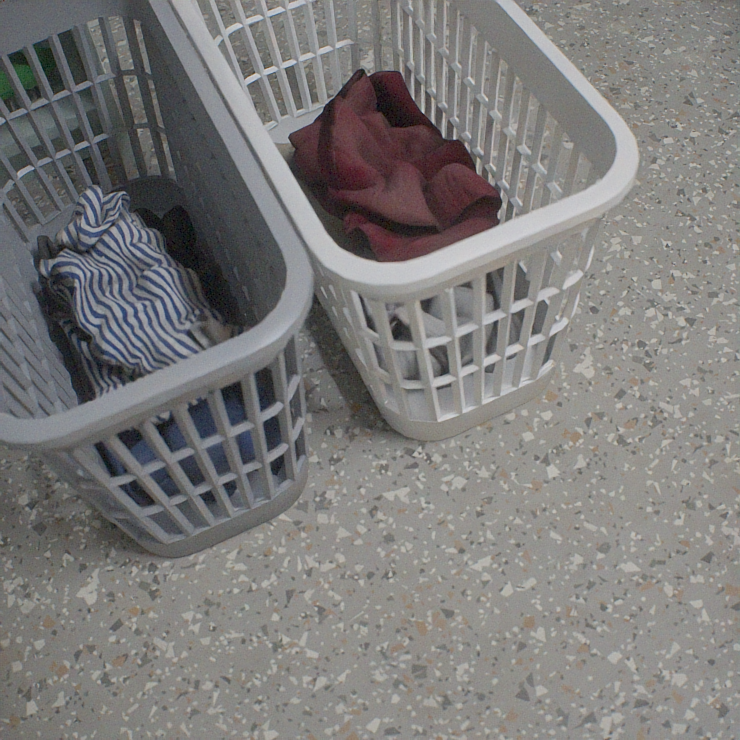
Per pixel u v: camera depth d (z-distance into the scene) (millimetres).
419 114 995
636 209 1075
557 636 833
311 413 972
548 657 824
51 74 1107
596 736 784
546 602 850
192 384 649
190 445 738
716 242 1043
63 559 908
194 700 828
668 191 1086
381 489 922
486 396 903
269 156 742
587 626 835
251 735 808
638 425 935
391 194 908
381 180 925
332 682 828
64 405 870
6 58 922
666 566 857
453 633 843
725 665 804
